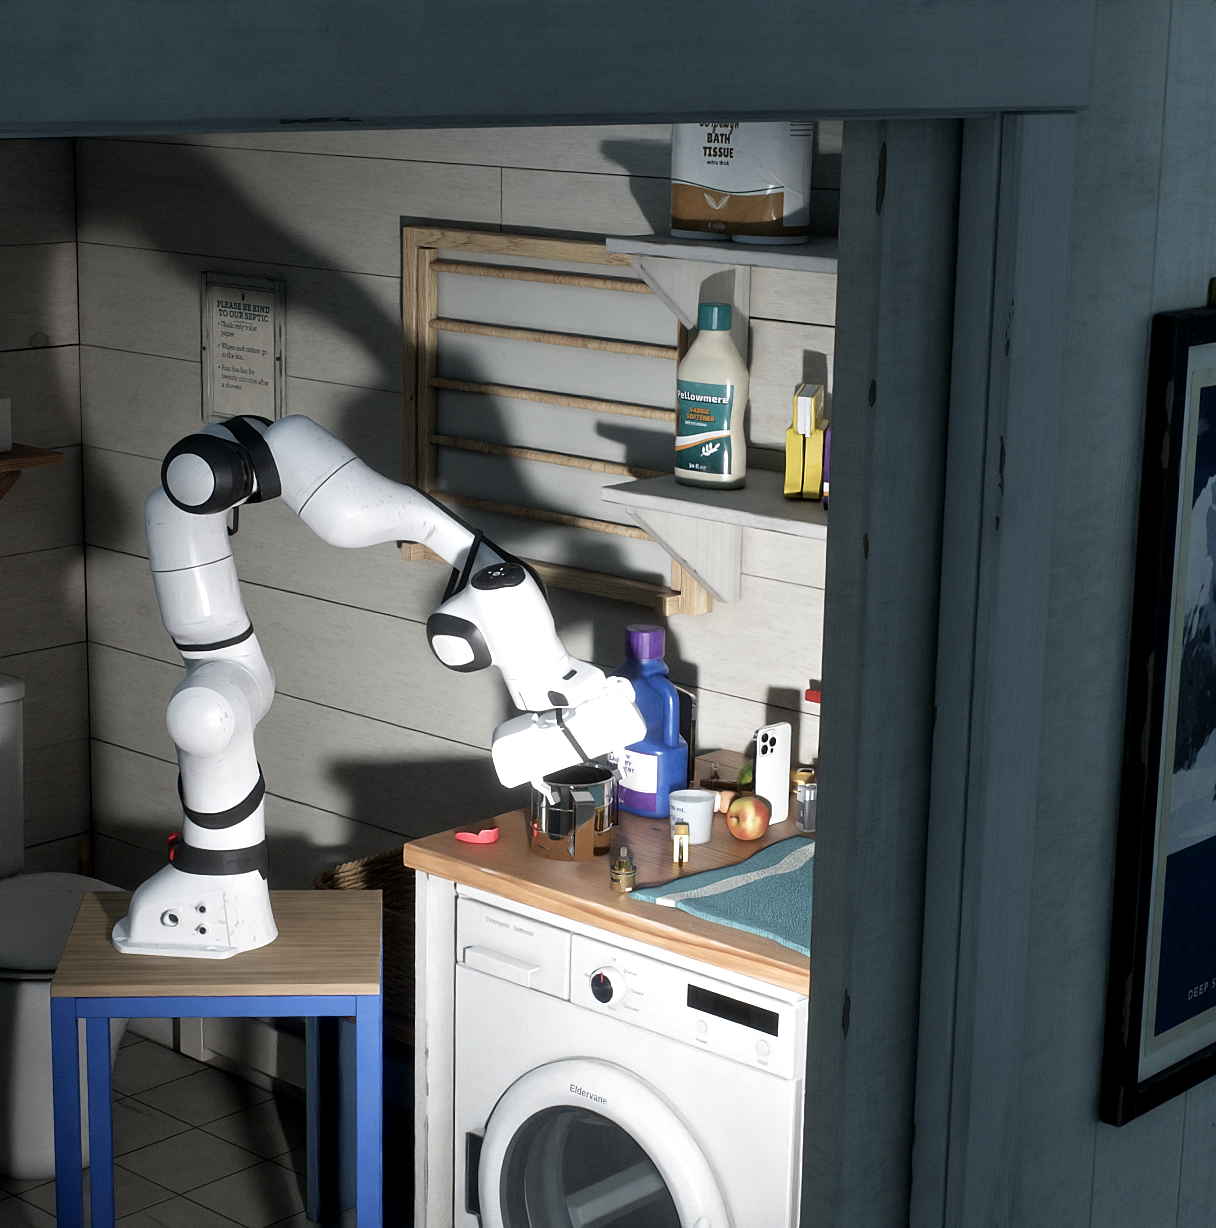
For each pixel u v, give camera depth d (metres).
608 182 4.103
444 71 1.285
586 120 1.393
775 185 3.613
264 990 3.411
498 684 4.446
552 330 4.213
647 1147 3.388
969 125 1.693
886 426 1.700
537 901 3.450
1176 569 1.928
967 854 1.790
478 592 3.260
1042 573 1.781
